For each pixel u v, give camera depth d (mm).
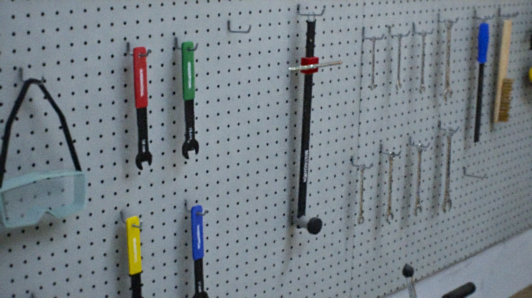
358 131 1884
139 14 1420
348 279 1961
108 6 1374
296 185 1774
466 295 2098
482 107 2235
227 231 1659
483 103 2235
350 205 1913
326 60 1767
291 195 1769
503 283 2568
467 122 2196
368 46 1854
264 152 1690
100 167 1423
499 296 2566
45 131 1336
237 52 1591
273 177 1721
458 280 2367
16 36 1268
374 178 1957
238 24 1579
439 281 2294
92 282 1455
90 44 1364
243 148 1648
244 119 1635
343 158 1865
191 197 1578
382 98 1923
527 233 2618
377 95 1908
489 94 2249
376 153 1945
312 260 1857
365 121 1895
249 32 1602
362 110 1880
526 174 2485
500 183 2381
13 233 1328
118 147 1442
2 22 1247
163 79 1482
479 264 2435
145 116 1424
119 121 1433
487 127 2273
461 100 2156
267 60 1649
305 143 1720
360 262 1981
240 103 1620
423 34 1931
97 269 1457
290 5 1664
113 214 1460
